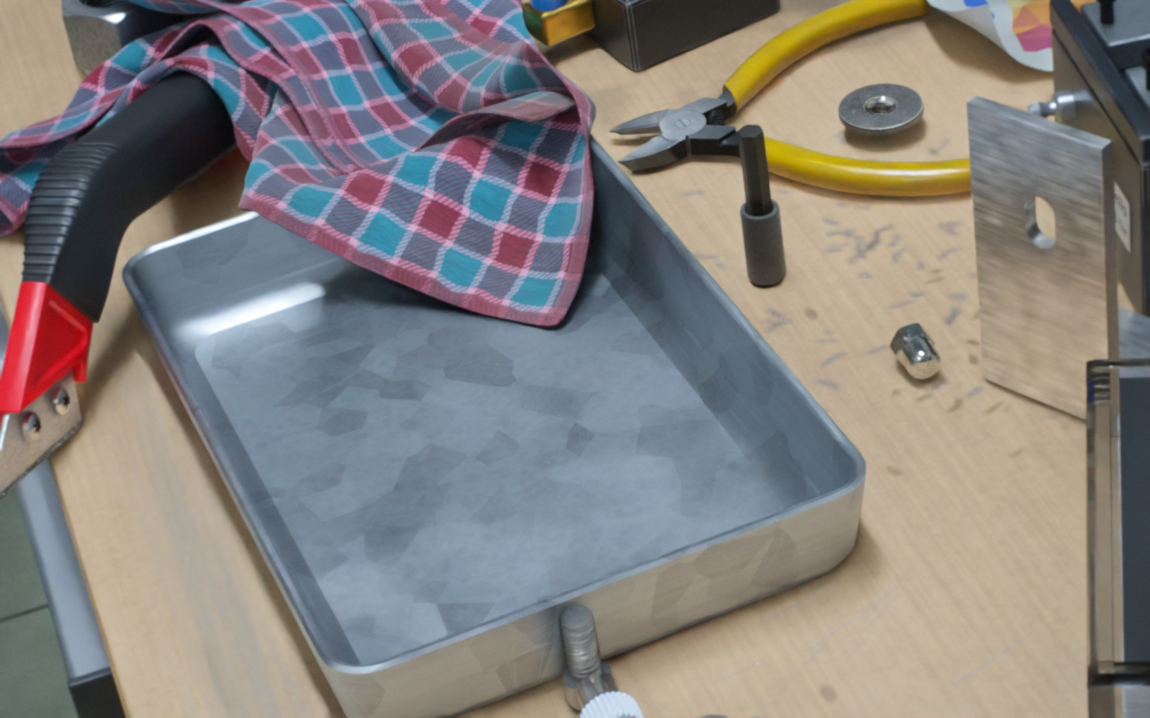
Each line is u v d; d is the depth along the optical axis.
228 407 0.797
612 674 0.695
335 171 0.860
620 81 0.911
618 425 0.767
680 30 0.913
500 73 0.855
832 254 0.821
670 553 0.682
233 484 0.725
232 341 0.822
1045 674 0.675
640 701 0.687
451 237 0.825
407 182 0.829
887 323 0.792
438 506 0.750
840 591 0.708
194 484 0.776
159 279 0.820
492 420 0.776
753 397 0.753
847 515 0.697
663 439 0.760
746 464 0.747
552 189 0.829
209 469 0.781
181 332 0.825
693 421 0.764
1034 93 0.874
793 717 0.675
